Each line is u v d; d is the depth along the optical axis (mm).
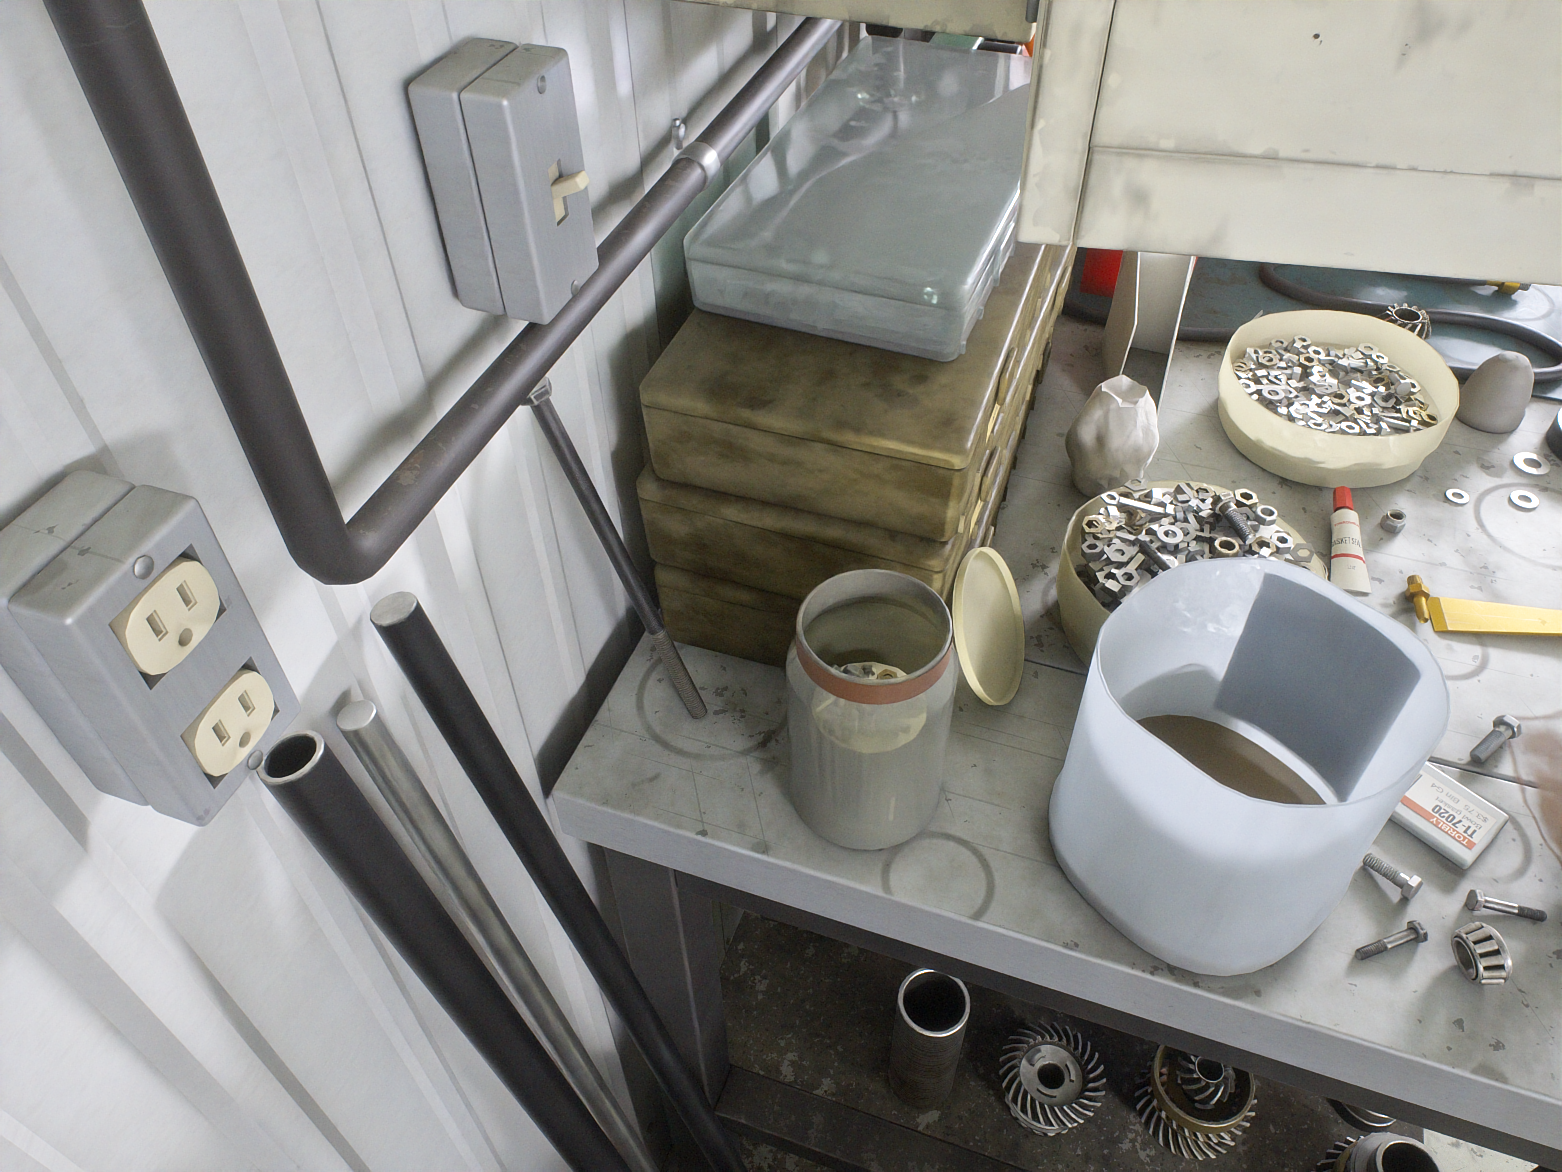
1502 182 345
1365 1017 600
